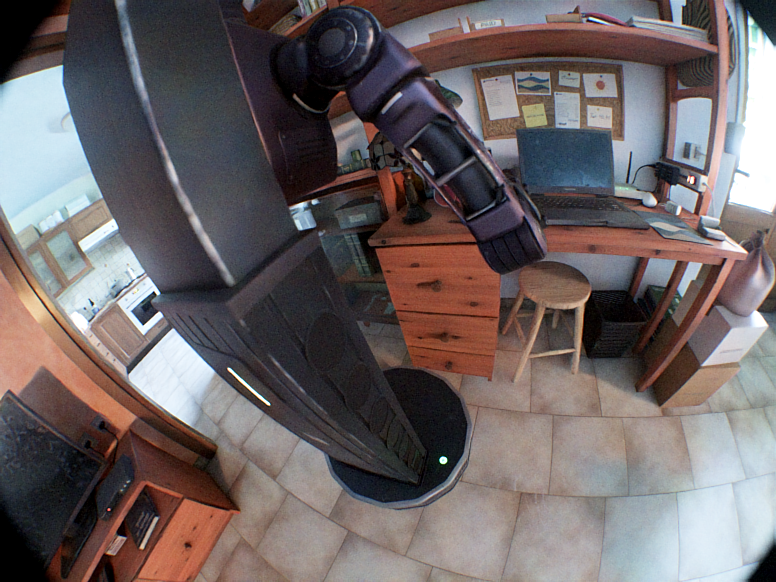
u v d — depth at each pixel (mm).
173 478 474
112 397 459
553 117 609
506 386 916
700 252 262
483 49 446
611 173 477
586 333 898
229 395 1226
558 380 848
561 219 454
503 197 225
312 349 183
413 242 608
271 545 510
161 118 64
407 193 645
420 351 963
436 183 238
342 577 419
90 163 91
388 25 538
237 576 373
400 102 169
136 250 160
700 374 365
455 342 841
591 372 810
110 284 1746
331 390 212
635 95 388
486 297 657
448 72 648
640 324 644
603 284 942
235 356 177
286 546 512
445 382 765
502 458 679
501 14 410
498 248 263
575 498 463
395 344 1302
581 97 506
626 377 712
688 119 303
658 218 383
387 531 553
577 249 469
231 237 125
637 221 369
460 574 386
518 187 229
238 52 111
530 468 613
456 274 647
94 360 416
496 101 660
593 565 257
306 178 248
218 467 808
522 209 234
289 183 221
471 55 497
